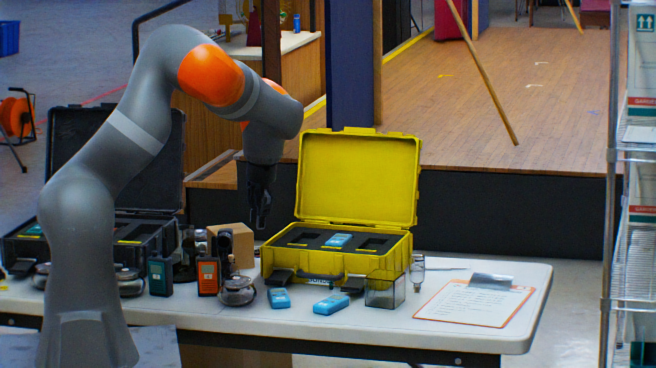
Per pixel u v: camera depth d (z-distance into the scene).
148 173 3.826
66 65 12.018
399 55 9.413
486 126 6.951
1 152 8.478
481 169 6.065
